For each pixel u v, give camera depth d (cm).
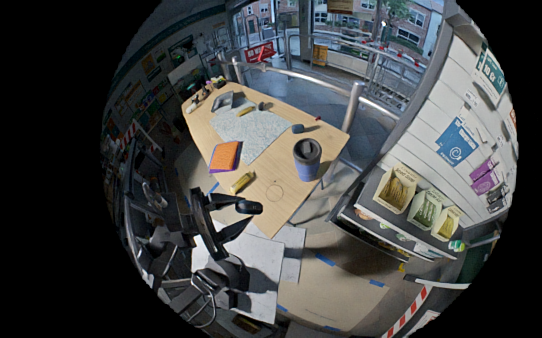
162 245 7.3
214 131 62.6
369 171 64.2
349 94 50.7
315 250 90.6
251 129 62.2
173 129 136.8
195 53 238.7
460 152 16.9
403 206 44.0
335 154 54.7
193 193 18.0
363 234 79.2
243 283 26.3
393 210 45.4
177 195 105.8
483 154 14.4
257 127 62.8
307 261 84.5
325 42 500.0
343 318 42.9
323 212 110.1
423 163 39.2
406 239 48.5
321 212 110.1
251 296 23.6
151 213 44.2
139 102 143.0
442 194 37.9
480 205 17.2
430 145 32.8
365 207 48.5
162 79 207.2
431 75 18.9
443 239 30.2
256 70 282.9
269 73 264.2
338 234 98.3
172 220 7.7
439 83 19.2
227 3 198.1
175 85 249.9
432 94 22.9
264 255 35.2
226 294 19.0
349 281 70.8
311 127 62.9
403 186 49.3
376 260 80.2
